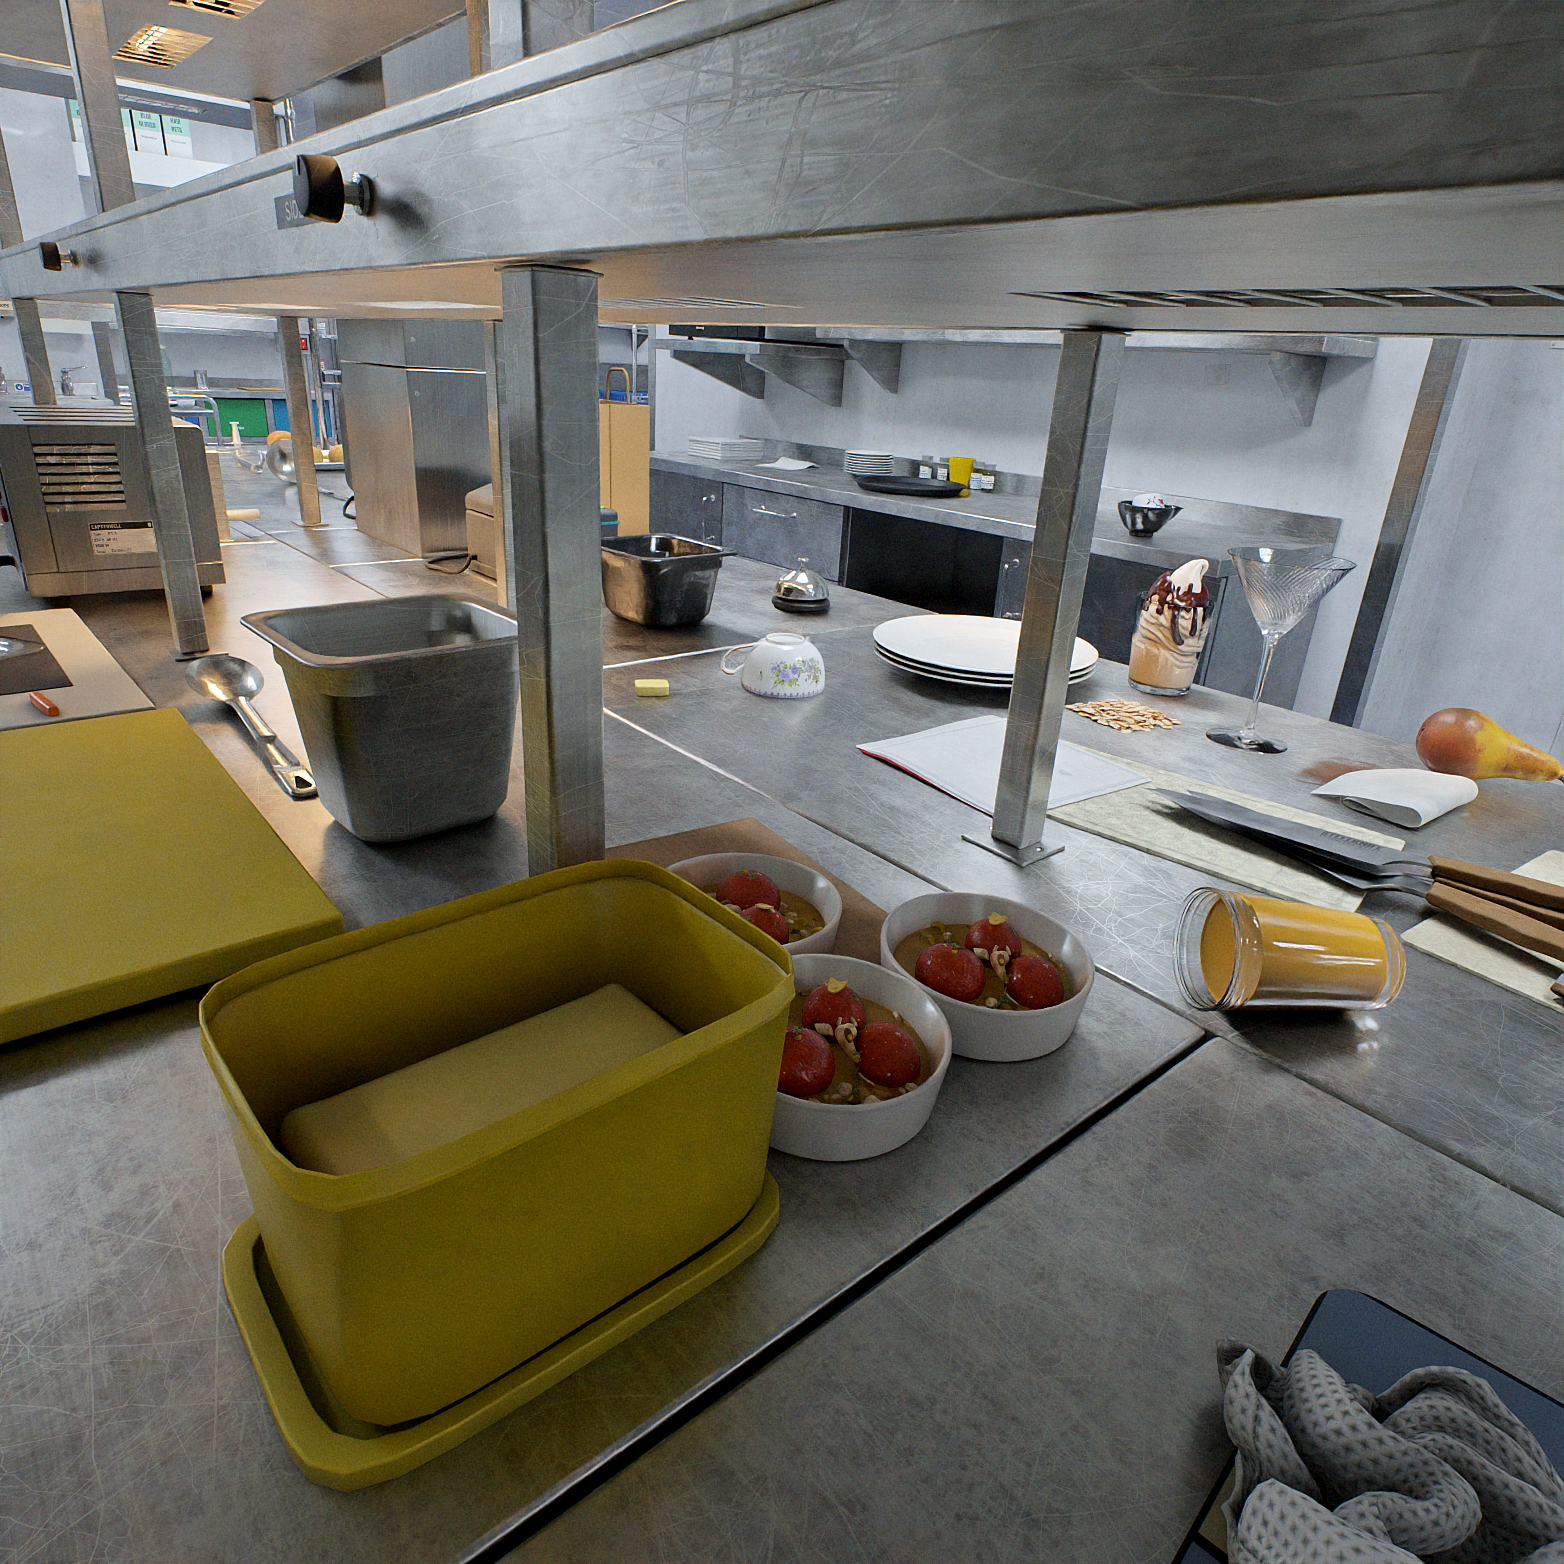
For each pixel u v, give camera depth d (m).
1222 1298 0.404
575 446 0.428
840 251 0.314
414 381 1.625
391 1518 0.312
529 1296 0.340
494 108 0.372
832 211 0.259
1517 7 0.150
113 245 0.905
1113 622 2.425
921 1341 0.379
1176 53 0.187
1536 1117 0.518
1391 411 2.374
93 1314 0.370
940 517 2.729
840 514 3.050
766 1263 0.408
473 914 0.430
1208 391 2.687
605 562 1.350
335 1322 0.307
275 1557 0.300
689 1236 0.390
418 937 0.415
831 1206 0.437
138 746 0.815
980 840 0.782
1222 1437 0.350
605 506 1.950
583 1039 0.426
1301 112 0.174
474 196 0.396
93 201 5.917
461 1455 0.330
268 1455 0.327
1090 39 0.199
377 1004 0.411
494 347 1.232
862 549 3.128
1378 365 2.375
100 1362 0.353
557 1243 0.340
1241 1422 0.314
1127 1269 0.415
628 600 1.345
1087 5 0.198
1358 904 0.721
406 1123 0.374
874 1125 0.451
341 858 0.706
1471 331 0.496
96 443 1.247
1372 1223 0.445
